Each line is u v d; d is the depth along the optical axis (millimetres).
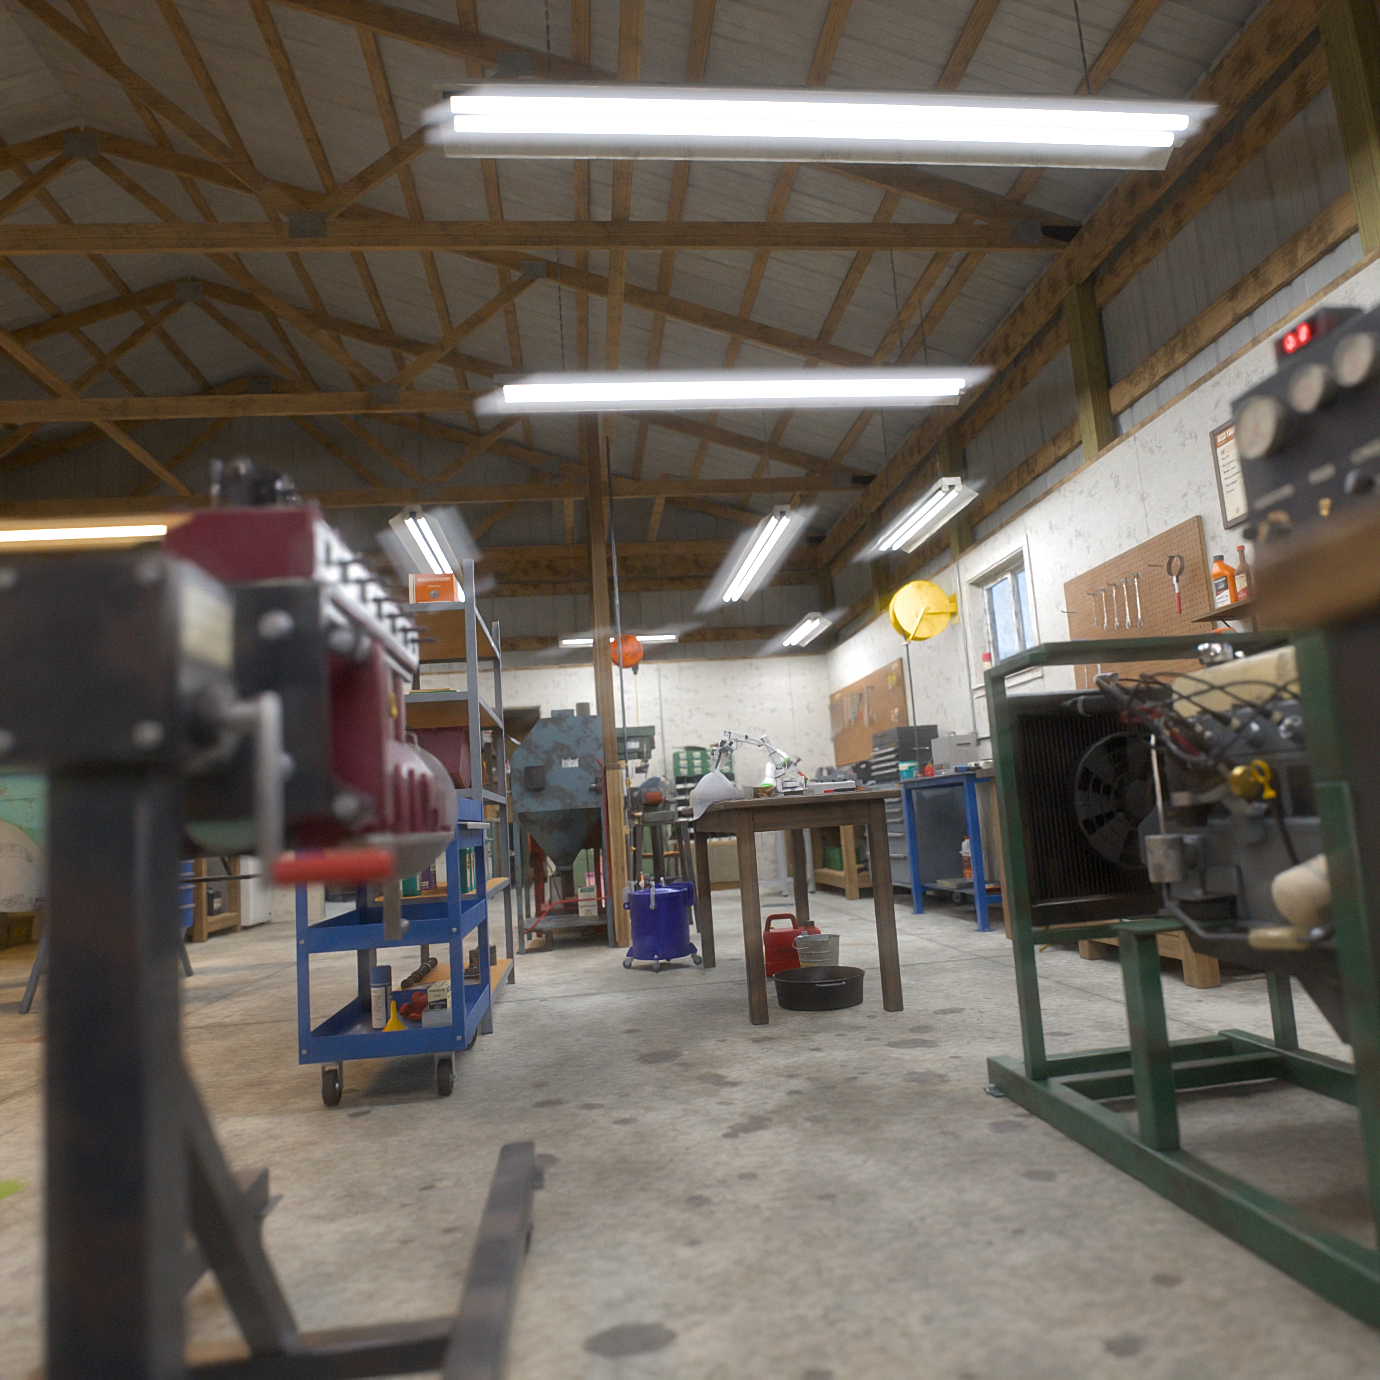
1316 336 1259
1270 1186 1725
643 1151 2174
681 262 6585
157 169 7036
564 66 4977
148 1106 738
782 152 3097
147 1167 731
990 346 6130
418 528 6582
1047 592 5580
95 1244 716
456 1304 1512
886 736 7439
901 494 8251
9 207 6455
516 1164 1629
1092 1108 2013
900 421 7984
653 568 10545
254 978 5538
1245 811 1771
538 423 9939
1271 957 1770
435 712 4227
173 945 802
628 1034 3406
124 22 5578
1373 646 463
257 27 5382
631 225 4894
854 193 5506
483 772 4395
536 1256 1668
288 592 1025
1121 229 4623
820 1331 1360
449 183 6363
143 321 8831
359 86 5652
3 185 6873
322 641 1023
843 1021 3370
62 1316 706
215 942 7908
